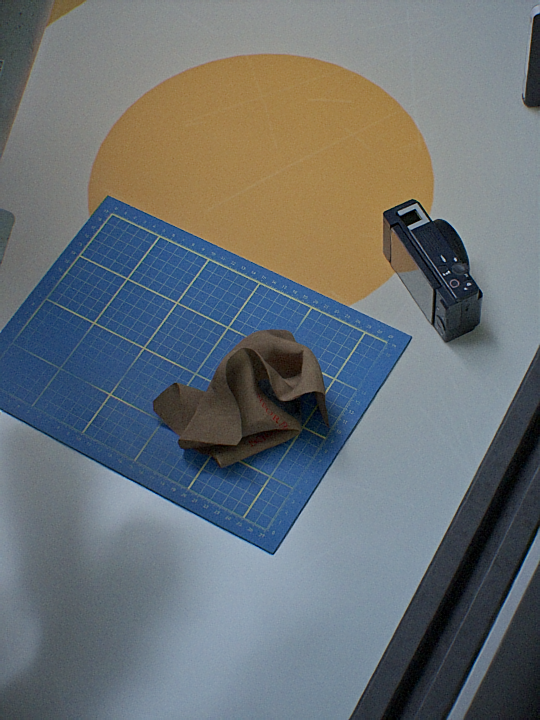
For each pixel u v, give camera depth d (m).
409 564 1.170
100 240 1.332
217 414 1.192
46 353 1.273
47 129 1.404
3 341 1.280
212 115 1.407
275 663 1.130
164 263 1.318
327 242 1.329
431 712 0.520
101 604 1.157
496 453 0.572
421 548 1.177
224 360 1.172
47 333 1.283
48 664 1.131
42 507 1.201
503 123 1.395
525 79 1.376
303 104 1.411
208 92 1.422
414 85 1.420
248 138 1.391
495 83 1.420
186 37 1.459
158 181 1.368
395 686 0.525
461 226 1.335
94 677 1.126
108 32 1.466
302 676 1.124
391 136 1.389
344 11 1.472
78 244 1.330
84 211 1.353
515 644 0.588
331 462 1.215
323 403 1.198
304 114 1.405
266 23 1.466
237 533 1.184
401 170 1.368
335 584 1.163
